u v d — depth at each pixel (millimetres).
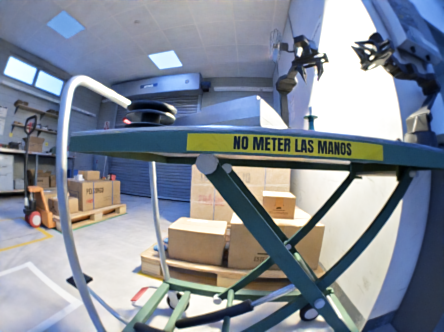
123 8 1709
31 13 1062
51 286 587
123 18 1913
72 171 3129
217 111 315
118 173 4264
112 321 534
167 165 4036
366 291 482
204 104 3988
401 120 424
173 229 1048
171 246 1046
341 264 284
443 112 356
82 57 2687
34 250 840
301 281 267
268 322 303
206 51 2955
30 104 2305
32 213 1181
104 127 4476
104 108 4521
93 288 727
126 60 3108
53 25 1540
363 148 198
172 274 1033
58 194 298
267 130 224
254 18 2016
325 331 491
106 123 4469
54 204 1402
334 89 977
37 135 2603
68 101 320
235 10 1895
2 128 1716
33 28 1374
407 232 398
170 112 403
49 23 1456
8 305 274
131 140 258
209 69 3620
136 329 398
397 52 418
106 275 894
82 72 3270
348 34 666
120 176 4249
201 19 2111
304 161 639
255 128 227
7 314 225
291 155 218
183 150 242
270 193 1236
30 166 2481
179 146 243
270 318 303
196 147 239
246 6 1796
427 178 386
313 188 1390
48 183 2616
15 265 567
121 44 2554
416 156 176
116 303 667
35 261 725
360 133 723
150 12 1885
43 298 471
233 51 2913
